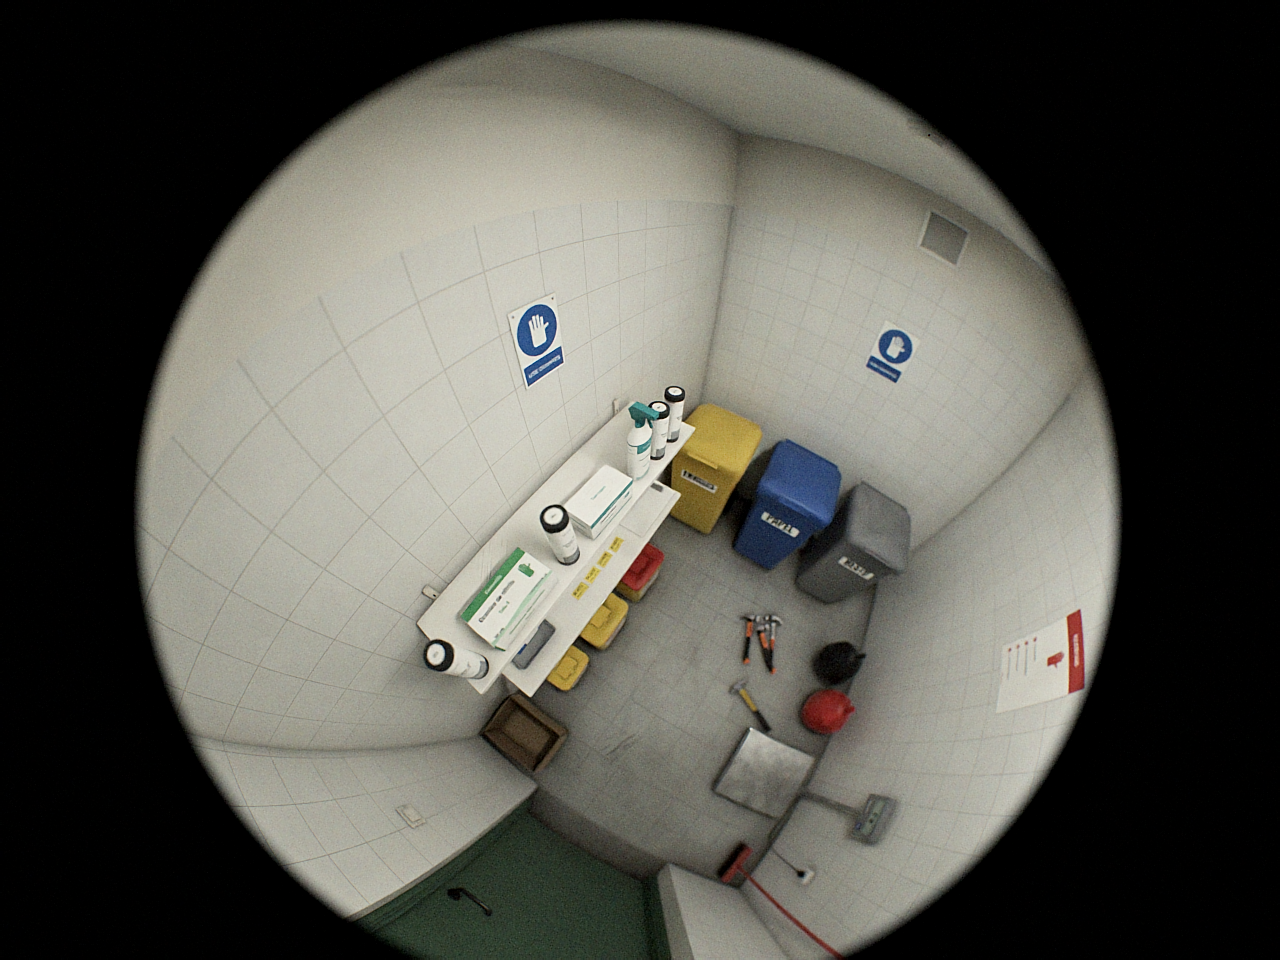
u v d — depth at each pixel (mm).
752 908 726
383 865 286
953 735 627
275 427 267
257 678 297
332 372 320
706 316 1445
